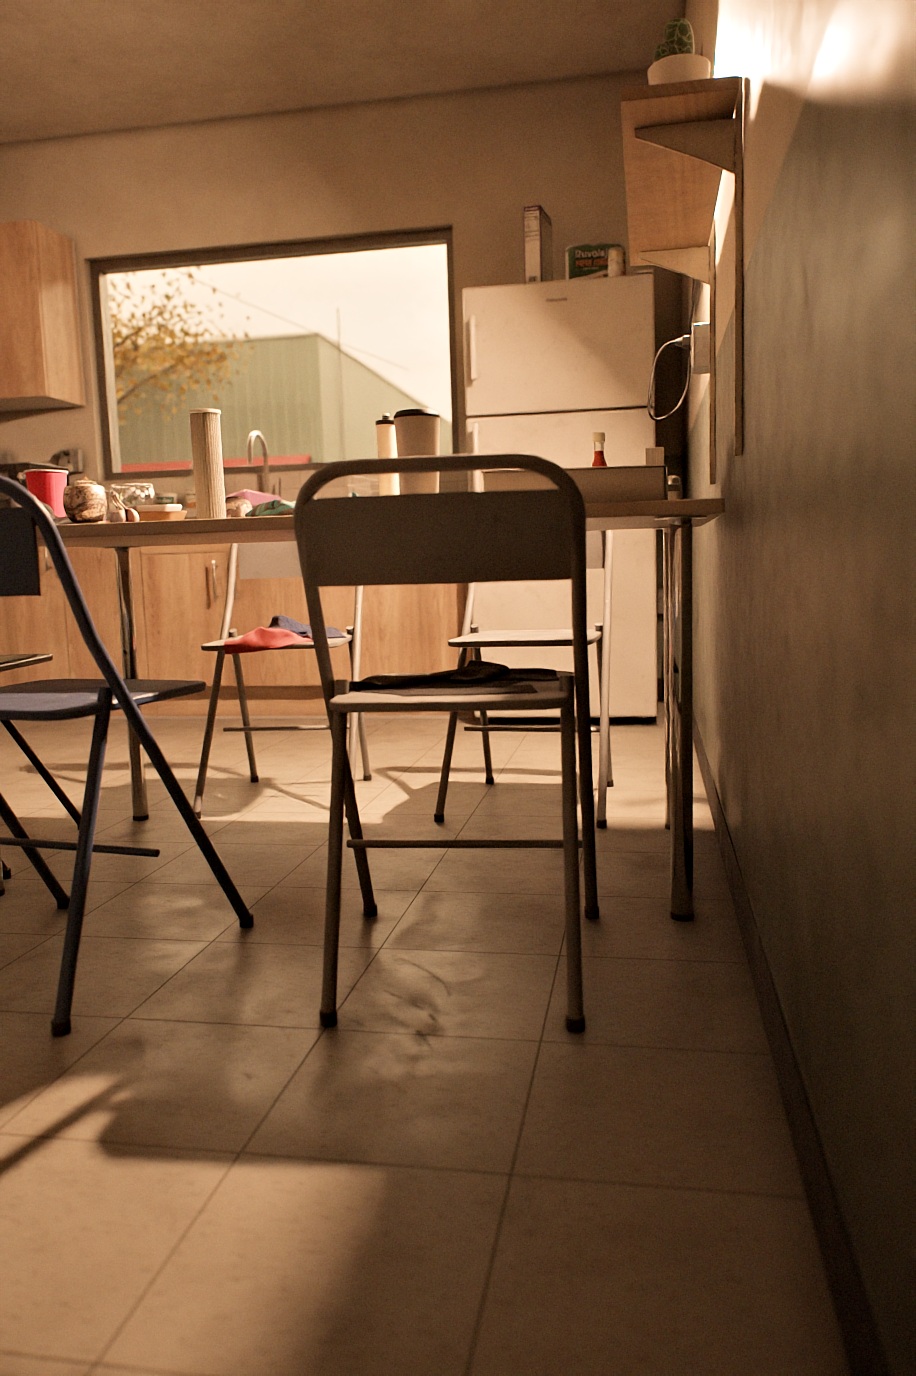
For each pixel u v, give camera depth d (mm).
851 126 776
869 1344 729
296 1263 953
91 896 2057
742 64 1628
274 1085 1282
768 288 1308
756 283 1449
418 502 1344
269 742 3818
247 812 2728
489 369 3845
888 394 665
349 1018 1466
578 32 3989
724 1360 822
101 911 1963
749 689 1598
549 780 3010
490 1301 896
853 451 779
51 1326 882
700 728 3131
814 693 971
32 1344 862
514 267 4509
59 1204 1053
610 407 3788
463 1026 1429
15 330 4616
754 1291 898
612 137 4369
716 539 2333
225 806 2805
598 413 3793
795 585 1090
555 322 3780
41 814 2777
